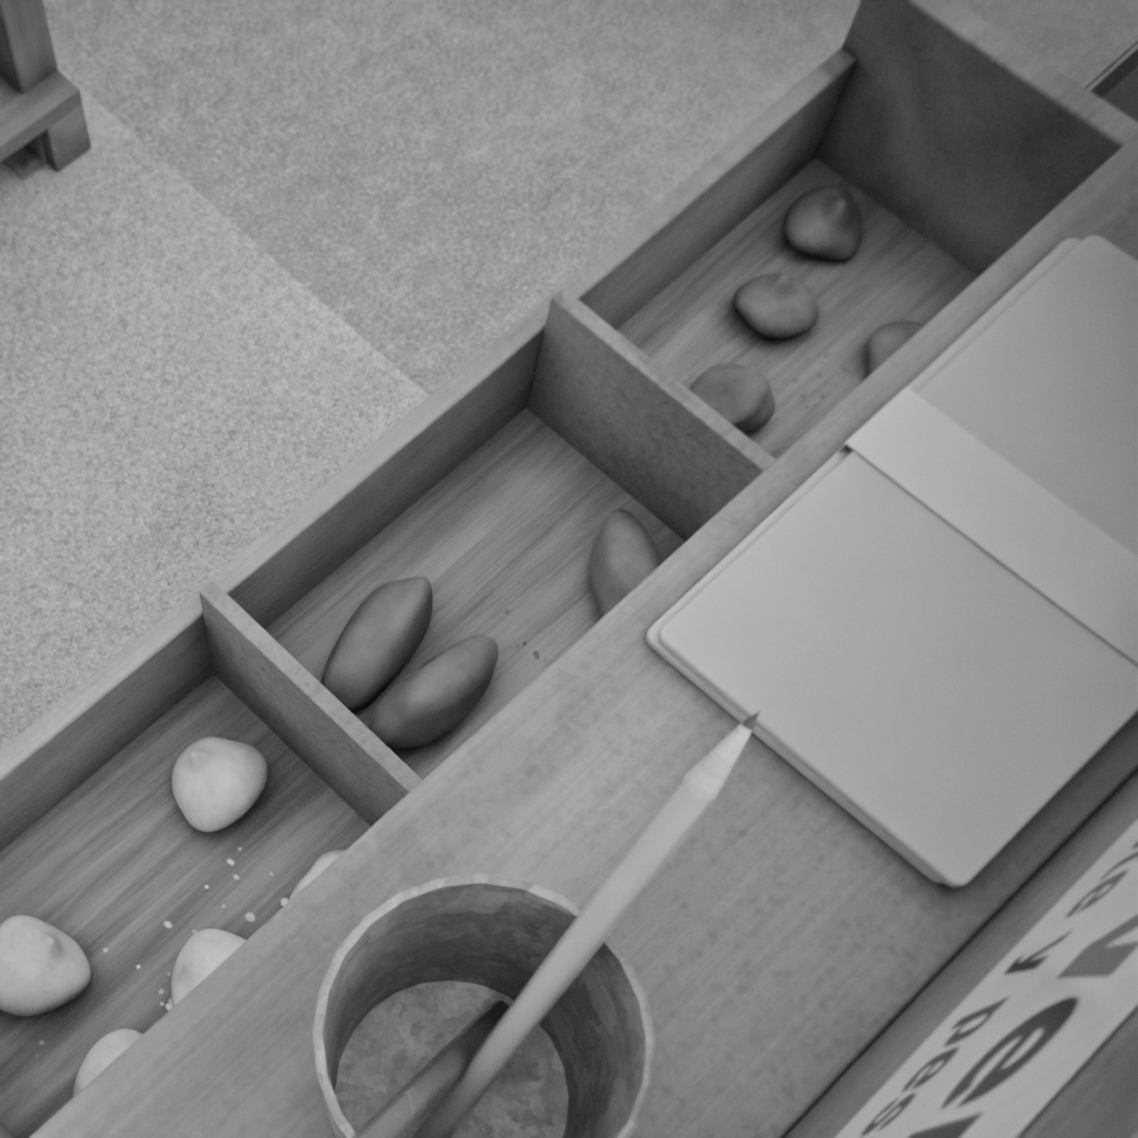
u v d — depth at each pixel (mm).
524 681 816
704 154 1896
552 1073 374
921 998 379
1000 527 422
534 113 1918
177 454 1743
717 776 264
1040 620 413
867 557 420
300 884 749
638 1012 299
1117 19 1963
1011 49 814
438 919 328
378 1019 379
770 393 860
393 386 1777
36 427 1753
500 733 410
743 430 860
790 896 394
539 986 307
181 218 1859
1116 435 434
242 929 766
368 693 794
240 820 787
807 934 391
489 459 866
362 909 392
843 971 387
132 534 1705
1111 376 441
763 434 872
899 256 915
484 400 821
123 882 774
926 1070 294
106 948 762
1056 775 398
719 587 417
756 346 893
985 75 821
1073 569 418
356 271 1834
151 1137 371
